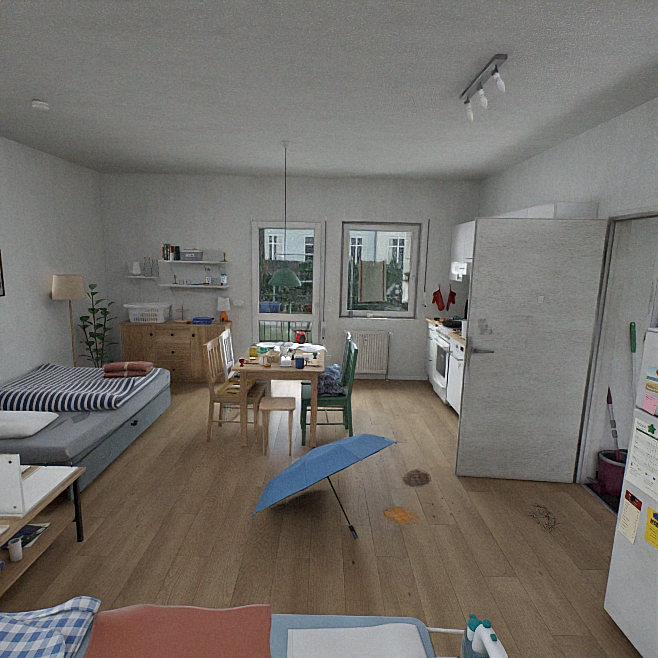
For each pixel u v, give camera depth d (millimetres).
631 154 2962
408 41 2110
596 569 2518
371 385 6014
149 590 2283
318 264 6041
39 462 2904
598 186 3314
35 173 4582
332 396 4056
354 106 3043
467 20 1912
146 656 918
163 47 2232
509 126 3415
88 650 928
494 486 3413
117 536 2709
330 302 6140
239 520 2901
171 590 2287
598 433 3416
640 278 3253
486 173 5302
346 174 5582
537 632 2082
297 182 5871
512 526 2906
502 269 3242
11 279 4267
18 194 4336
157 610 1035
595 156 3360
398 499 3197
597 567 2535
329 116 3275
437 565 2520
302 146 4198
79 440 3046
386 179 5859
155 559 2514
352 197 5902
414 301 6265
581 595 2319
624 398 3417
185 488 3278
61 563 2464
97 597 2229
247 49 2232
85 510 2971
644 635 1904
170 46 2220
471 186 5870
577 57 2234
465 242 5387
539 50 2169
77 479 2589
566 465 3455
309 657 918
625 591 2027
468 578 2423
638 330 3322
